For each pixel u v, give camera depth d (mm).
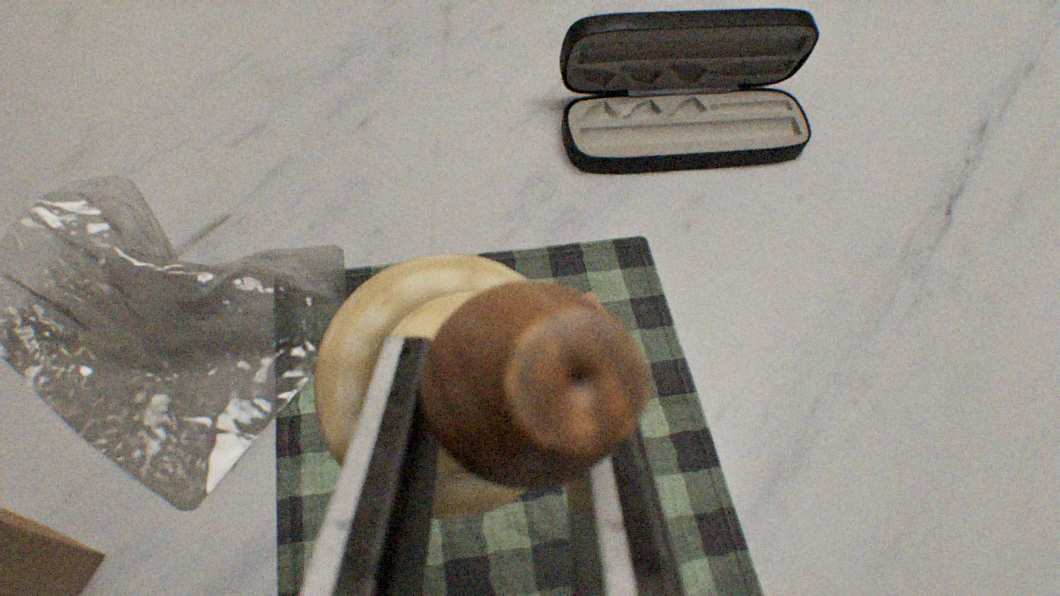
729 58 498
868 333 448
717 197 494
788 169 514
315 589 69
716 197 494
